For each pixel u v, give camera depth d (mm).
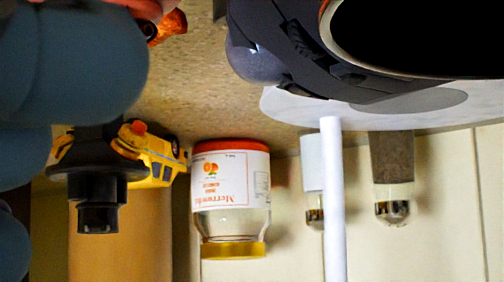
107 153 459
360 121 538
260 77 307
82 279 715
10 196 751
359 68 291
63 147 483
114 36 79
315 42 282
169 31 314
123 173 459
